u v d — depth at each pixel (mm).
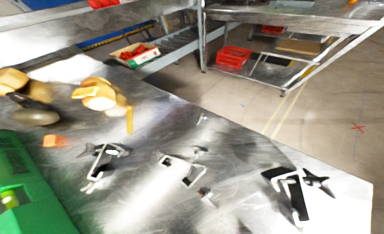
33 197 174
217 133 244
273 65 1386
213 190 184
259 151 216
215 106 1237
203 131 249
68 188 199
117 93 344
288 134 992
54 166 224
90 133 264
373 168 801
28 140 264
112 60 1053
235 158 211
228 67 1425
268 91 1319
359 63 1517
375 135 937
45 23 448
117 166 216
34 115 238
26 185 184
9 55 435
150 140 244
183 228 160
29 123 243
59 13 680
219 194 180
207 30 1363
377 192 723
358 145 899
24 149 247
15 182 180
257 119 1104
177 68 1740
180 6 800
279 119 1087
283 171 164
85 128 274
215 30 1289
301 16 650
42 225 150
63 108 320
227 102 1260
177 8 794
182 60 1874
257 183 186
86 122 285
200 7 891
